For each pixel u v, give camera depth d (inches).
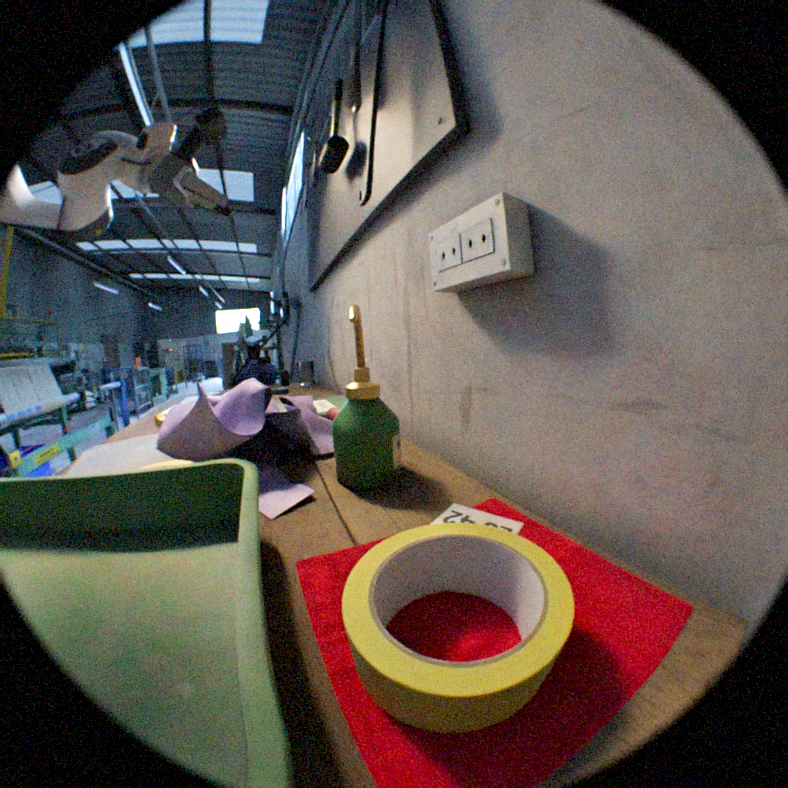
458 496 10.79
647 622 3.59
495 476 12.02
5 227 67.57
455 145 11.09
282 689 3.38
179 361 387.80
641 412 6.15
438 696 2.32
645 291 5.63
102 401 233.35
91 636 2.79
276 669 3.82
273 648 4.34
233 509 8.96
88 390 210.91
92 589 4.17
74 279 188.83
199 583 5.78
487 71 7.83
